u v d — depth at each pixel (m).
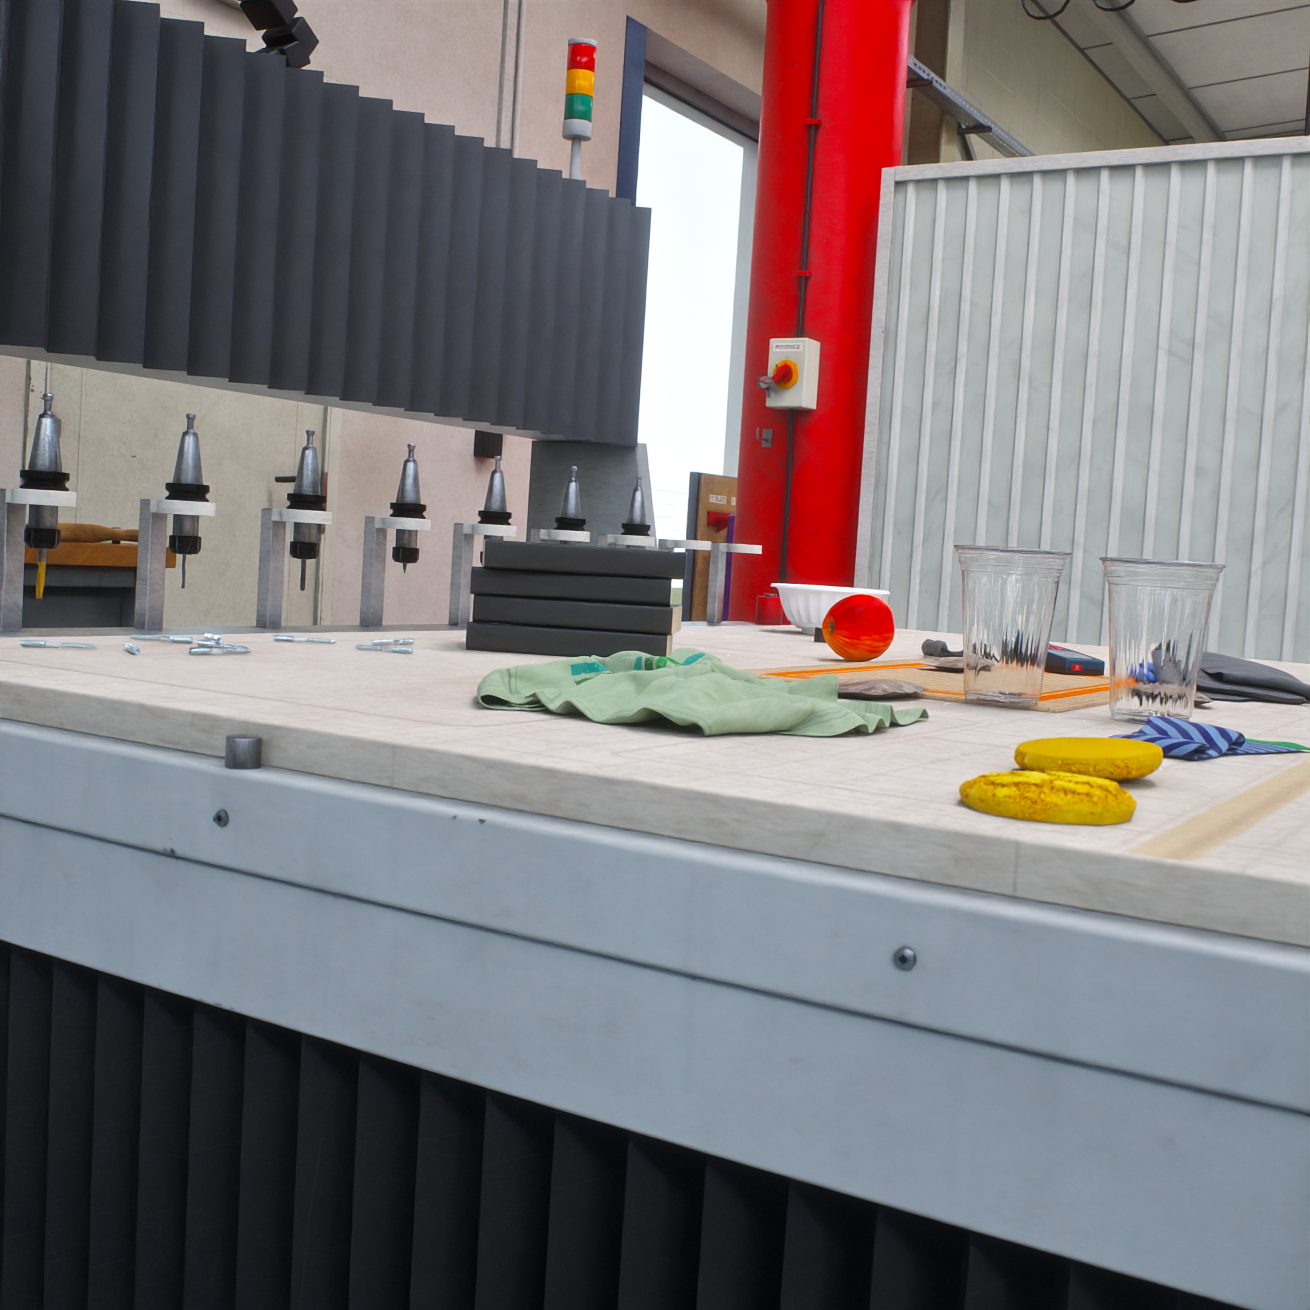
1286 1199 0.563
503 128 4.798
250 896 0.846
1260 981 0.562
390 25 4.364
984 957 0.619
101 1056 0.936
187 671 1.128
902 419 4.270
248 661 1.244
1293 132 12.131
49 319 1.949
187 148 2.070
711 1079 0.693
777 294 4.408
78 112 1.938
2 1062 1.017
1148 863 0.608
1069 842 0.633
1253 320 3.773
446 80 4.586
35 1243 1.000
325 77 4.152
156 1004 0.913
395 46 4.388
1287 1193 0.563
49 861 0.938
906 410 4.264
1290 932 0.580
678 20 5.636
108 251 2.009
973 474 4.164
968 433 4.170
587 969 0.728
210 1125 0.898
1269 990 0.561
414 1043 0.785
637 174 5.486
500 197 2.647
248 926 0.847
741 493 4.534
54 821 0.927
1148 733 1.024
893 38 4.369
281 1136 0.882
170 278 2.079
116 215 2.008
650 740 0.890
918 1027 0.640
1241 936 0.591
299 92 2.253
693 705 0.930
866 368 4.411
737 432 6.724
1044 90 9.824
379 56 4.337
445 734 0.858
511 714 0.979
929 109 7.562
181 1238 0.935
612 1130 0.773
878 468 4.311
